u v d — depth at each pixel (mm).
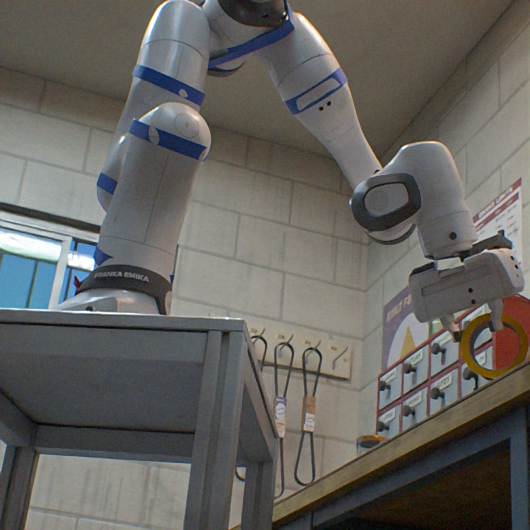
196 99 1424
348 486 1671
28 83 3511
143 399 1267
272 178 3708
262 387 1193
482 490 1611
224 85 3475
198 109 1442
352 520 1882
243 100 3546
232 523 3121
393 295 3363
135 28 3237
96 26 3246
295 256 3603
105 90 3570
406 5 3017
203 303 3399
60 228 3375
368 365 3444
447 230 1463
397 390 2481
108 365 1048
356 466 1632
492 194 2804
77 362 1049
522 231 2583
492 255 1419
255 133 3733
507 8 3010
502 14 3019
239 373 1003
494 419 1272
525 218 2583
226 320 1031
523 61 2798
